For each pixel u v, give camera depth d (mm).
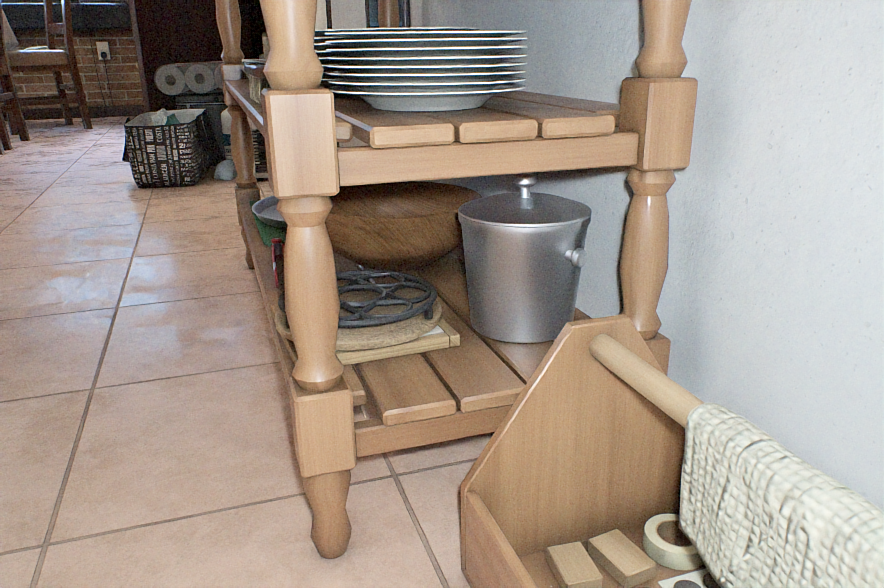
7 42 3968
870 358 532
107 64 4966
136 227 1920
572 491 650
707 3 654
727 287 674
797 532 391
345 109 708
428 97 645
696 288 718
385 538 696
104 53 4884
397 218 923
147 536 704
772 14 582
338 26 2434
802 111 565
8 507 751
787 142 583
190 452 849
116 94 5039
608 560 630
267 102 513
